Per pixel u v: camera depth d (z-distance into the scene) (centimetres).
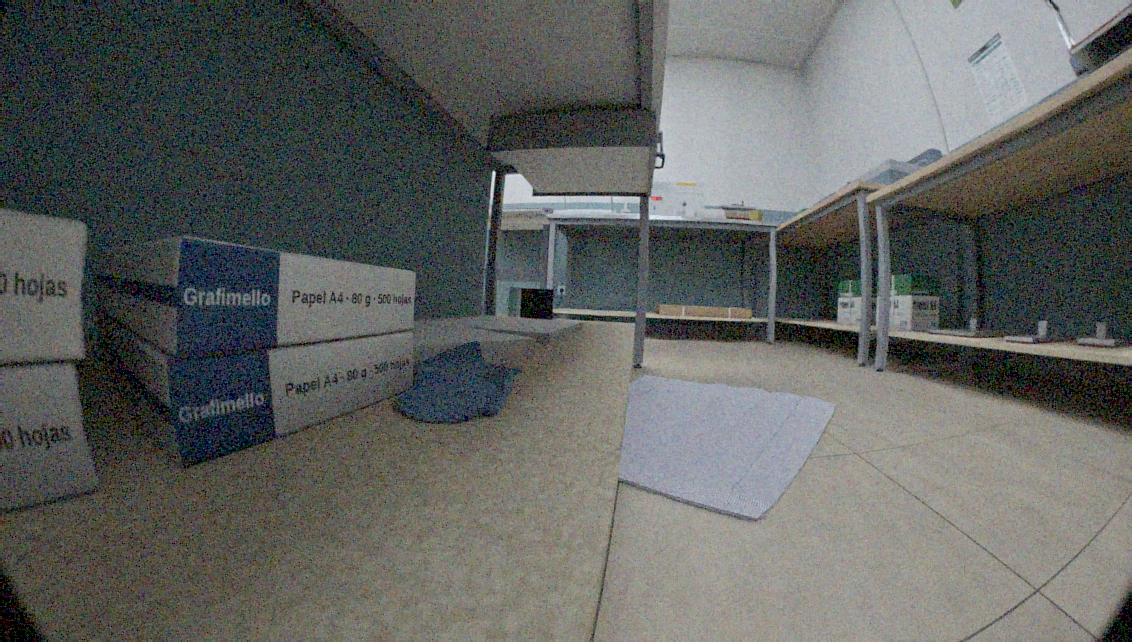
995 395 55.6
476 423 22.4
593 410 27.1
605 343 72.2
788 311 296.6
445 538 10.0
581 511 12.7
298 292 16.2
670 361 157.3
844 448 50.3
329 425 17.8
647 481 45.4
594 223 257.0
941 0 81.5
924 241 151.4
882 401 74.8
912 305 120.8
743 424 67.3
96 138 15.2
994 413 44.5
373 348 23.2
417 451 16.9
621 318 326.2
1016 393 50.8
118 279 10.2
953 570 13.4
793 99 299.9
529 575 8.6
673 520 36.1
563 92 93.1
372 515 10.4
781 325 297.4
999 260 88.8
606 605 22.4
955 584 11.6
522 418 24.2
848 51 201.5
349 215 76.4
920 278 119.9
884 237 115.8
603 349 63.1
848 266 250.6
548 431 22.0
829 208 165.4
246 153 45.1
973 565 12.2
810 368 133.3
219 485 8.4
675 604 22.0
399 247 98.1
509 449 18.7
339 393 19.4
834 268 275.8
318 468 12.7
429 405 22.8
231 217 44.2
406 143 95.6
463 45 70.3
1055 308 52.1
